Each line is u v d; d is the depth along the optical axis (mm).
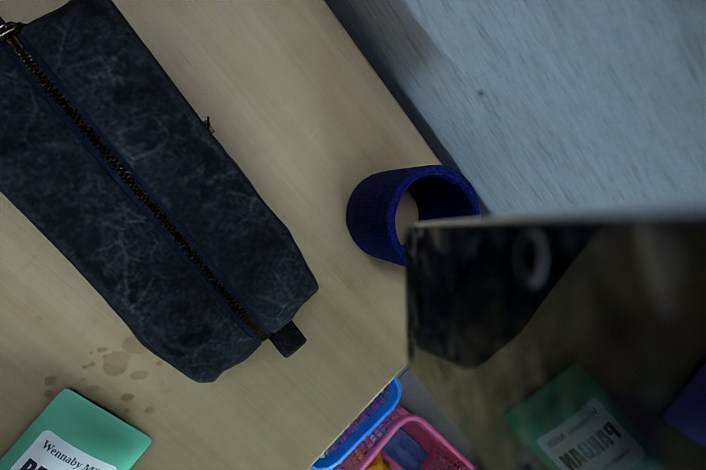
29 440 287
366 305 368
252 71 320
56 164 208
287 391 353
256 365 342
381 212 288
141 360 315
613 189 271
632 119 226
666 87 201
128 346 311
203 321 236
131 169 224
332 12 336
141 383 316
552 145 284
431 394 69
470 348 52
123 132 218
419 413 1411
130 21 292
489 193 385
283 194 336
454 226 56
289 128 333
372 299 369
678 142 216
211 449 337
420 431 1413
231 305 242
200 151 238
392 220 281
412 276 79
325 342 359
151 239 231
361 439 1091
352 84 346
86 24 211
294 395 355
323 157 344
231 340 244
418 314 76
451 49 290
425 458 1374
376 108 354
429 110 362
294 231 342
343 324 363
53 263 291
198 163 237
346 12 349
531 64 249
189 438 331
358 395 374
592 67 222
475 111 318
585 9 203
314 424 363
